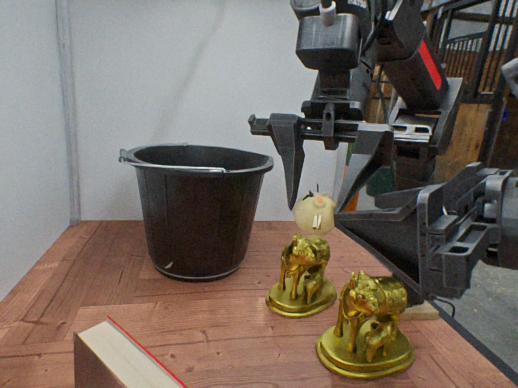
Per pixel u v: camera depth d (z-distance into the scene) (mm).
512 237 197
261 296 730
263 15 997
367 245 235
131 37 949
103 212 1060
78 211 1026
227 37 994
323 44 262
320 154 1143
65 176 967
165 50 973
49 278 742
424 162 552
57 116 900
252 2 983
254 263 869
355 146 299
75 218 1019
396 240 225
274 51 1029
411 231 216
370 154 296
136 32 949
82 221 1047
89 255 848
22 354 541
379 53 436
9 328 593
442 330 676
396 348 584
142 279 760
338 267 886
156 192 695
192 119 1036
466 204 230
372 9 325
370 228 238
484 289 2302
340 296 583
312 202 297
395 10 348
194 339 592
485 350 638
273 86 1055
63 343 566
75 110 971
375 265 915
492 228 200
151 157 857
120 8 928
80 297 685
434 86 500
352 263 914
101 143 1006
